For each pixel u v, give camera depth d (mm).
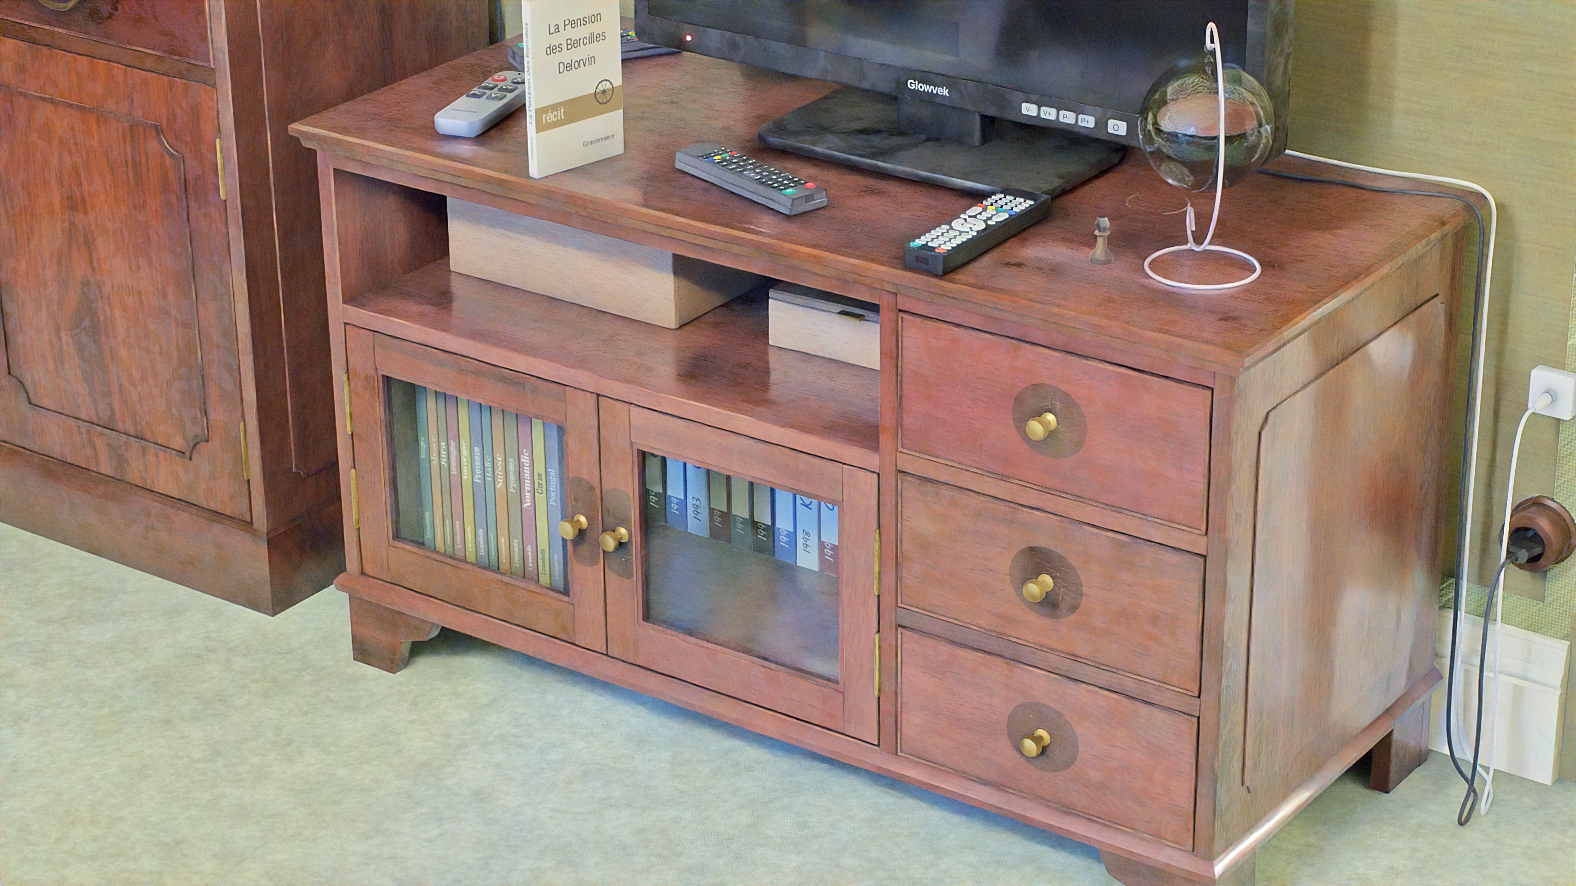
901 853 3352
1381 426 3205
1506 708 3456
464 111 3444
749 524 3710
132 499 3914
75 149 3776
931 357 3115
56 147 3793
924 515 3185
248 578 3834
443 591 3611
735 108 3503
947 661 3230
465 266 3619
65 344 3903
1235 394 2935
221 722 3611
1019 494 3109
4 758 3546
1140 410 2998
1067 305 3000
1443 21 3256
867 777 3489
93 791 3481
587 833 3394
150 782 3496
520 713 3621
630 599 3451
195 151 3662
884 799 3448
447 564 3594
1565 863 3320
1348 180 3285
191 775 3509
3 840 3394
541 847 3370
